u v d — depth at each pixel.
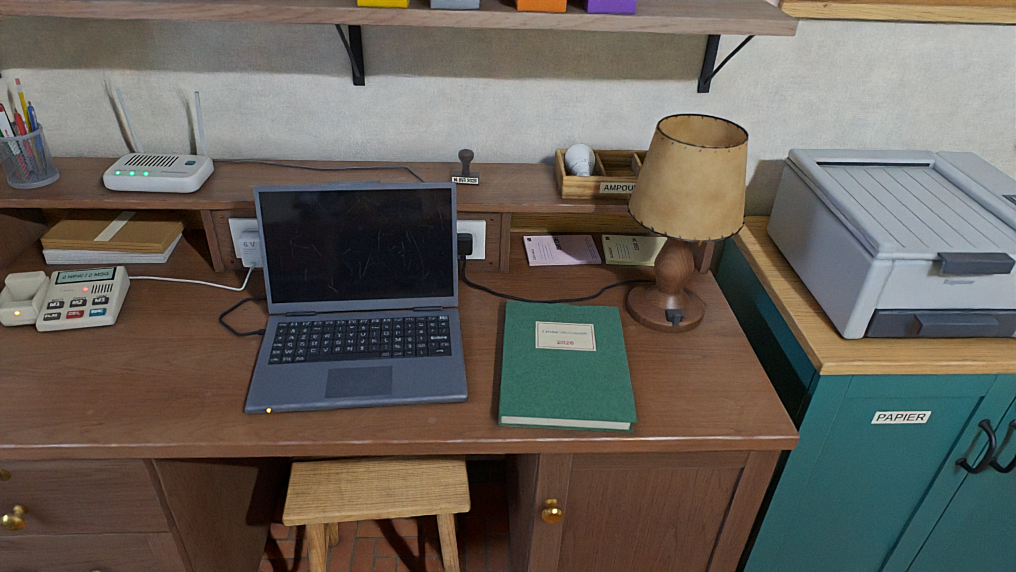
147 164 1.272
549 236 1.470
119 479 1.023
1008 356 1.138
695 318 1.227
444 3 1.000
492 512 1.804
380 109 1.354
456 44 1.291
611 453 1.046
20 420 0.992
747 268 1.425
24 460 0.990
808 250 1.263
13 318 1.154
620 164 1.392
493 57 1.308
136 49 1.267
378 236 1.167
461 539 1.733
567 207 1.275
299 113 1.351
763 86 1.367
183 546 1.152
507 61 1.313
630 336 1.209
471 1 1.001
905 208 1.180
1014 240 1.097
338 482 1.294
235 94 1.324
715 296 1.322
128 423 0.996
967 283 1.089
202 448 0.974
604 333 1.177
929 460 1.283
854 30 1.313
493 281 1.336
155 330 1.173
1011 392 1.179
